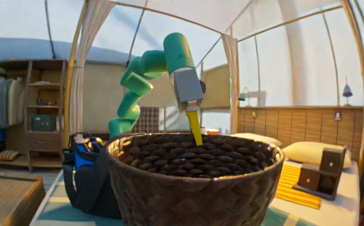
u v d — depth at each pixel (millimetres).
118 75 2524
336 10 763
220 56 2460
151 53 423
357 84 743
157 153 325
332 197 372
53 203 368
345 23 726
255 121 1748
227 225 106
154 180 106
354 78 765
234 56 1931
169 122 3037
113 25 1776
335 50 898
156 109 2625
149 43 2280
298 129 1250
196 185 99
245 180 102
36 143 1411
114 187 143
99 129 2373
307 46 1175
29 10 973
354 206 272
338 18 775
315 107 1061
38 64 1515
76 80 1046
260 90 1785
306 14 1092
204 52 2742
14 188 443
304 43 1198
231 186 100
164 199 105
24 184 525
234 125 1940
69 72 1008
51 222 275
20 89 1410
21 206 374
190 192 101
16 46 1278
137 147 286
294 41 1296
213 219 102
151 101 2841
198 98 327
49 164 1553
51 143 1534
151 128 2578
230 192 101
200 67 2988
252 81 1898
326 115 987
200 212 103
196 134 345
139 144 291
